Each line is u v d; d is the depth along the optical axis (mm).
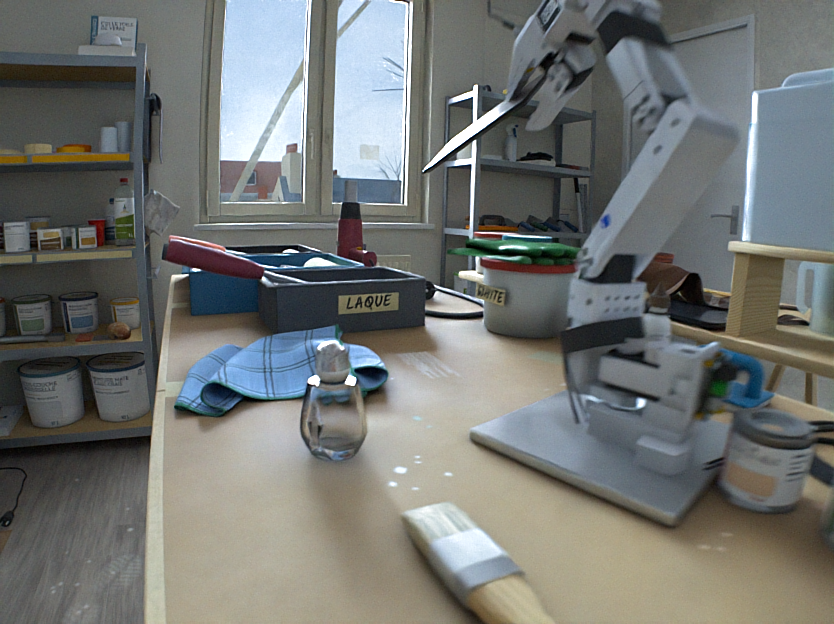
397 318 713
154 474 291
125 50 1603
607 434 344
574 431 362
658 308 536
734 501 266
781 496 248
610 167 3005
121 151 1758
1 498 1374
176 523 243
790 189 682
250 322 724
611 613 190
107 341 1739
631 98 296
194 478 292
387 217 2682
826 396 1846
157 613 178
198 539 232
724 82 2235
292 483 297
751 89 2079
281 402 427
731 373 282
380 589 209
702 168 285
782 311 1061
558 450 332
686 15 2341
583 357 369
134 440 1925
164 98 1986
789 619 173
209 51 2102
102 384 1790
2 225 1501
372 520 263
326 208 2497
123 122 1739
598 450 330
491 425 373
